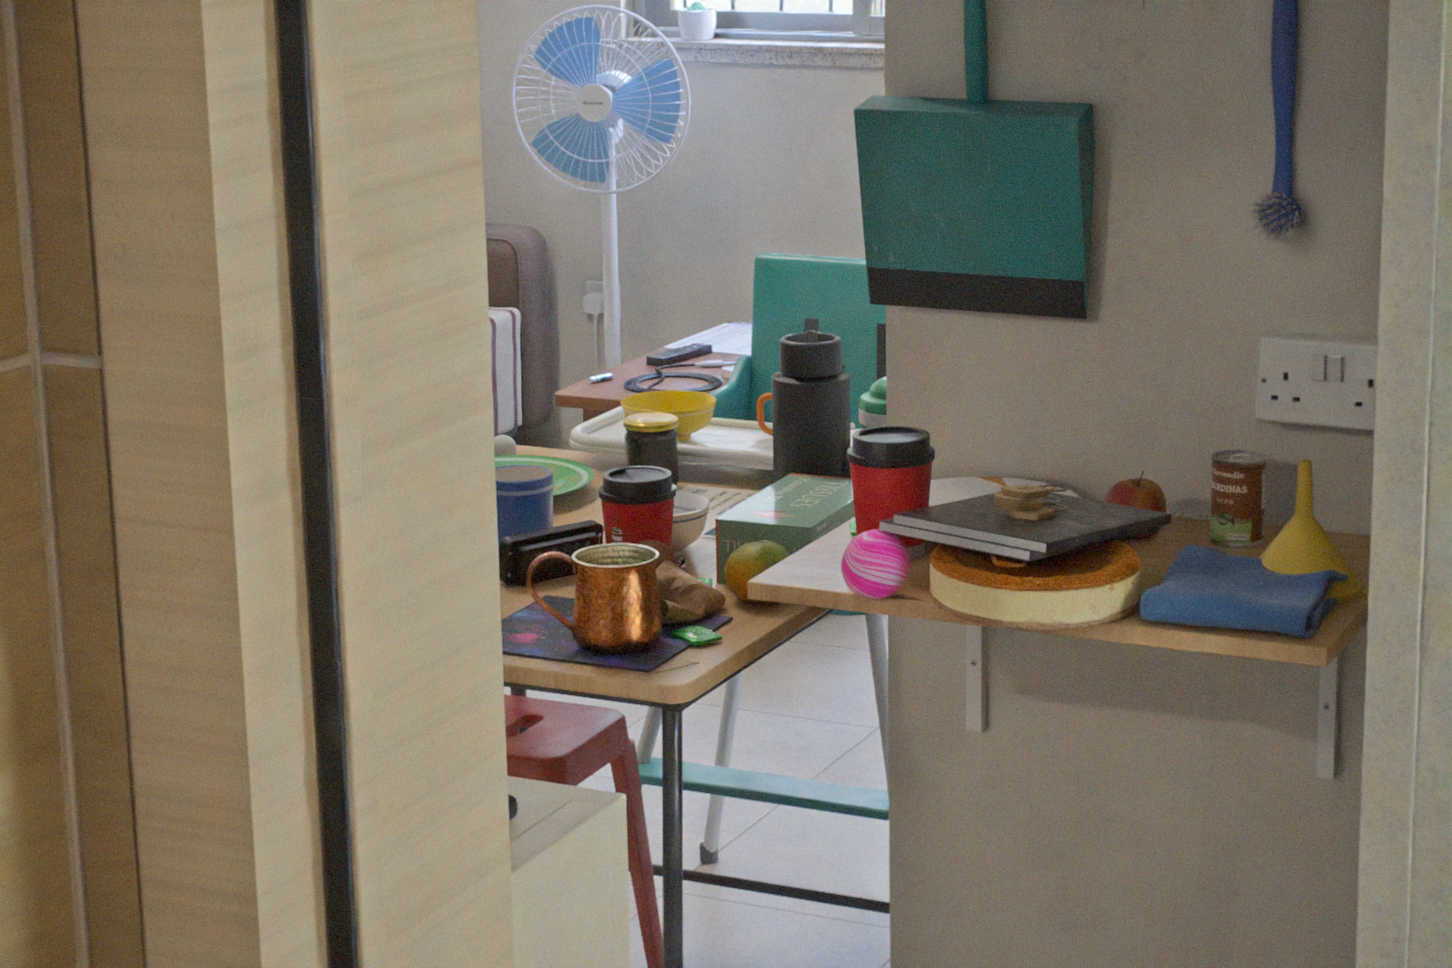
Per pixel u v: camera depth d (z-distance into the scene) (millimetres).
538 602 3009
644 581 2995
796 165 6408
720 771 4027
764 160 6439
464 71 967
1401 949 2602
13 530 888
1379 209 2884
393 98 929
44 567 903
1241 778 3086
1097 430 3066
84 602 905
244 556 877
